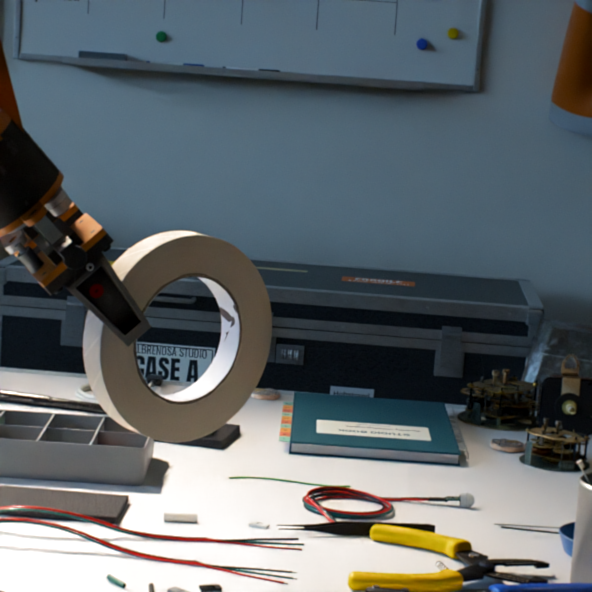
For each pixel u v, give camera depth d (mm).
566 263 4008
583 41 3854
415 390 3519
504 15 3935
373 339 3508
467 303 3484
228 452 1493
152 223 4064
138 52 3995
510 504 1386
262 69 3934
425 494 1398
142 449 1356
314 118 4000
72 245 891
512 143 3976
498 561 1197
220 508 1315
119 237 4074
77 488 1343
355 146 4003
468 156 3988
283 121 4007
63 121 4043
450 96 3971
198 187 4044
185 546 1212
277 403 1706
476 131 3978
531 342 3486
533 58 3945
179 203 4052
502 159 3983
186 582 1133
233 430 1543
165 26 3982
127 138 4039
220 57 3983
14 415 1456
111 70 4018
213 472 1421
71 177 4062
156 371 3551
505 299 3583
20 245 935
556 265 4010
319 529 1260
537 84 3953
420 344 3503
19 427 1405
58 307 3545
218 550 1208
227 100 4009
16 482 1348
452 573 1149
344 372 3524
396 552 1233
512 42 3943
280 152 4018
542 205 3992
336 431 1551
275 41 3969
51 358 3563
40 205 933
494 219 4005
